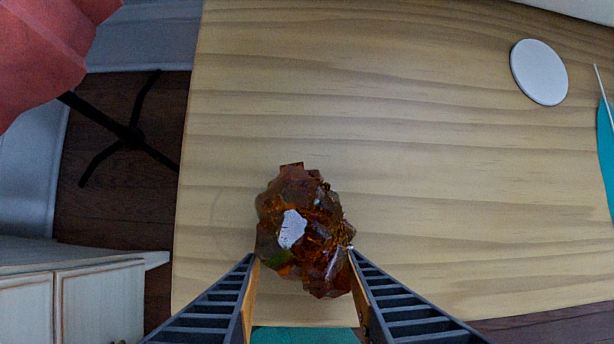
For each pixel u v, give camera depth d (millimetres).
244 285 123
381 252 190
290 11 217
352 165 199
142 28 780
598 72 227
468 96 213
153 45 867
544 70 218
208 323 101
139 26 770
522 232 197
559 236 198
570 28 233
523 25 229
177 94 974
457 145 205
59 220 879
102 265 502
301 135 201
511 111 213
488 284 189
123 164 924
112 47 861
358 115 205
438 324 95
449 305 186
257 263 151
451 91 212
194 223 187
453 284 188
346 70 211
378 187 197
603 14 211
